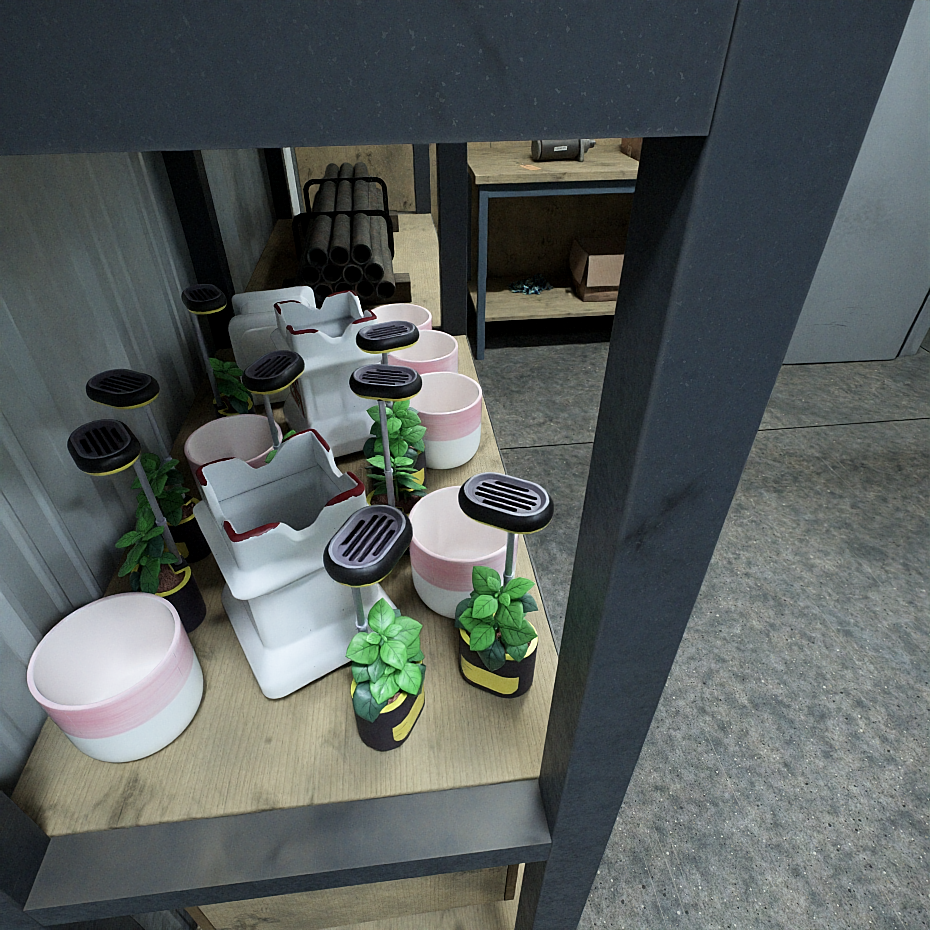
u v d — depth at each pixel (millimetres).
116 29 169
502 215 3221
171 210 1247
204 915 892
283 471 692
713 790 1365
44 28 168
